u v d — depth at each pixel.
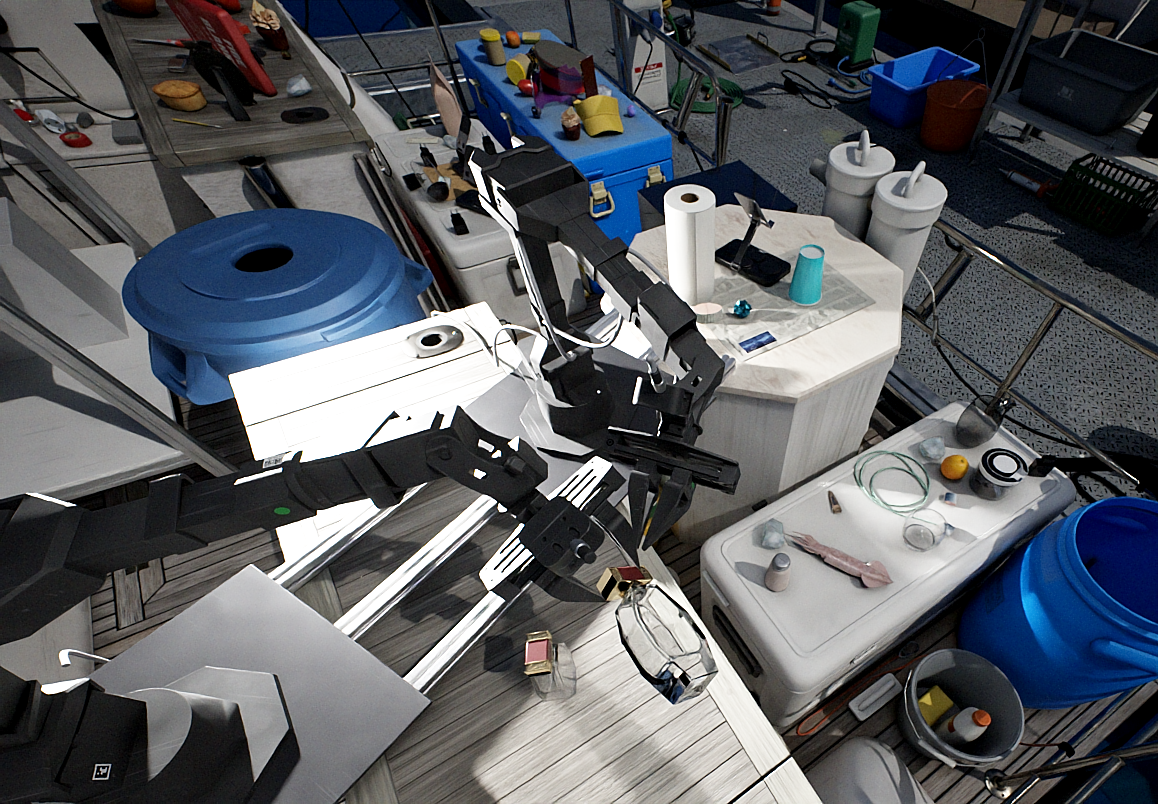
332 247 1.444
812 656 1.133
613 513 0.492
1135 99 2.817
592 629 0.813
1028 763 1.491
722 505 1.594
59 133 2.165
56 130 2.165
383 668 0.739
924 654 1.648
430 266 2.387
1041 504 1.374
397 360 1.124
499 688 0.762
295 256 1.414
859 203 1.540
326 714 0.706
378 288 1.418
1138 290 2.702
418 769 0.706
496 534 0.902
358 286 1.385
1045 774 1.245
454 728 0.733
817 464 1.497
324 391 1.069
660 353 0.609
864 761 1.211
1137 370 2.383
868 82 3.989
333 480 0.396
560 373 0.888
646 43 3.367
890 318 1.317
